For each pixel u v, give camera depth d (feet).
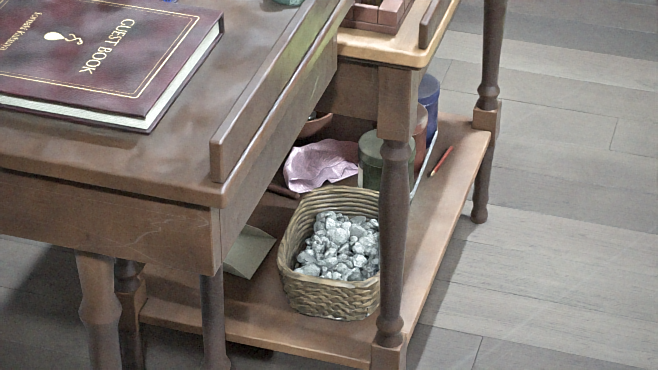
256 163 4.921
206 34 4.961
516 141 10.046
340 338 7.360
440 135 8.822
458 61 10.887
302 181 8.374
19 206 4.777
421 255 7.897
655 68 10.821
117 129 4.651
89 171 4.495
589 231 9.244
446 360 8.287
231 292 7.642
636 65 10.854
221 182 4.412
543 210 9.417
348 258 7.624
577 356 8.315
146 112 4.570
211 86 4.858
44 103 4.696
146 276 7.744
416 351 8.345
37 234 4.822
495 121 8.819
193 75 4.913
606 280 8.857
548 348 8.370
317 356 7.302
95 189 4.640
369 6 6.153
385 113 6.365
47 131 4.640
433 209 8.228
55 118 4.700
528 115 10.310
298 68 4.953
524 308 8.647
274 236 8.024
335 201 7.946
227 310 7.528
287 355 8.311
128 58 4.828
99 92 4.660
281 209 8.221
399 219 6.679
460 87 10.598
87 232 4.752
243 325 7.436
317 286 7.319
